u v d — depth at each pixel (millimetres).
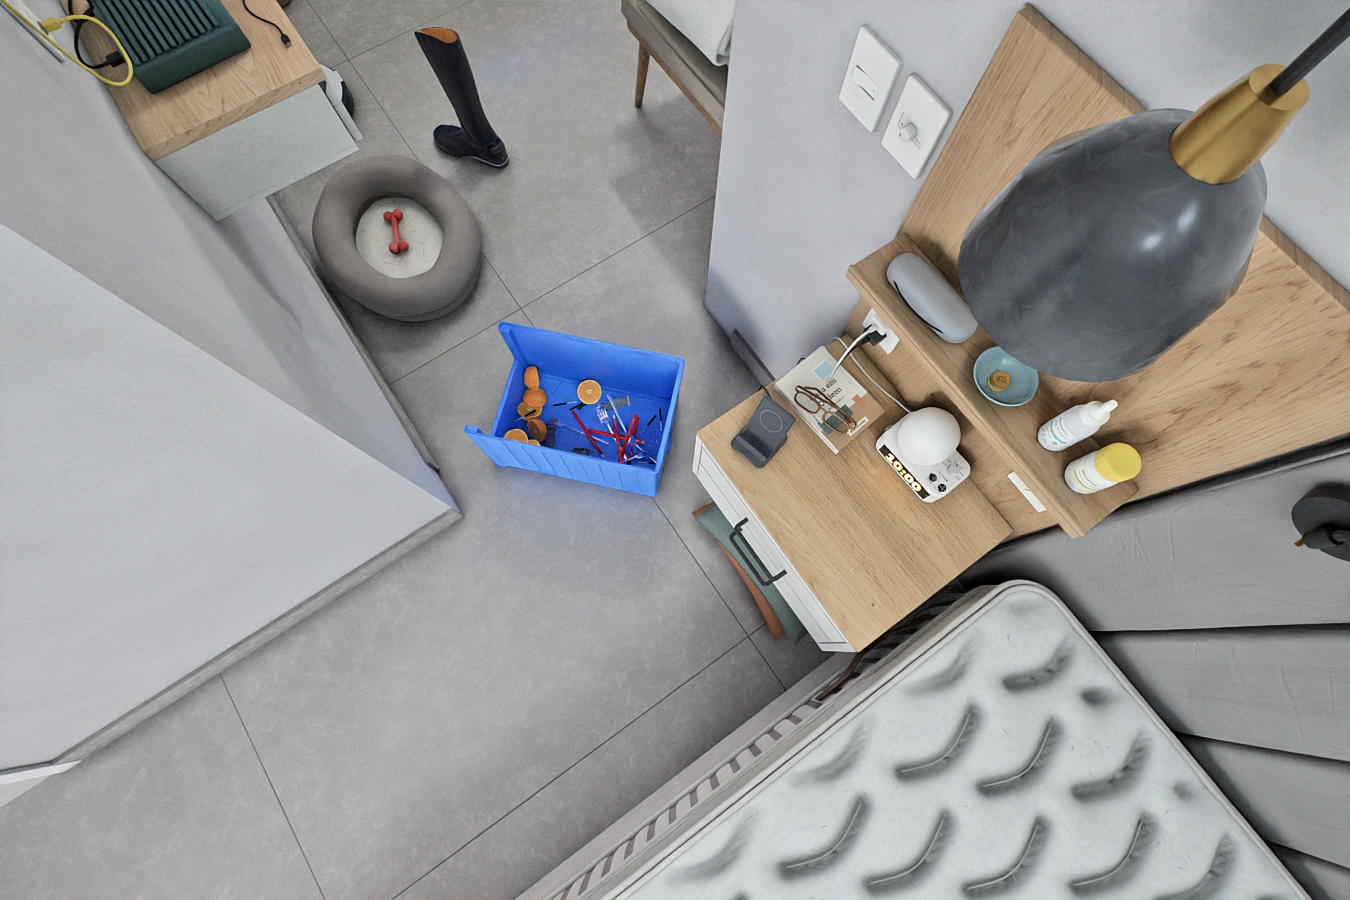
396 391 1942
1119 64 631
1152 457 844
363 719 1675
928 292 932
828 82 993
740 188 1416
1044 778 1032
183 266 942
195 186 1203
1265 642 824
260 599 1511
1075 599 1125
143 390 814
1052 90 684
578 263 2080
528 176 2175
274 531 1293
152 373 801
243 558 1308
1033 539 1155
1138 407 818
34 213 637
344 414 1286
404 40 2338
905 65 851
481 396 1941
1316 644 761
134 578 1139
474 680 1707
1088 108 662
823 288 1353
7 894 1550
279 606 1608
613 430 1913
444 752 1656
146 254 840
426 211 2070
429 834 1601
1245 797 1030
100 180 848
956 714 1052
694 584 1789
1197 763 1051
